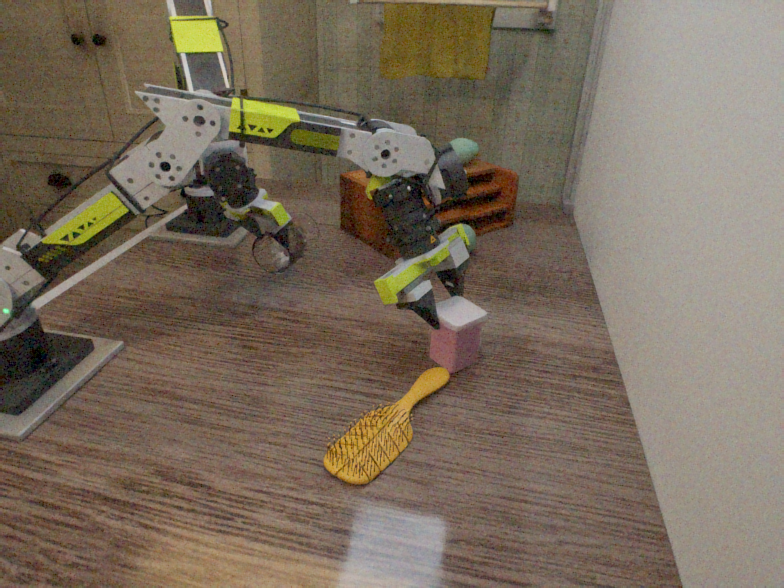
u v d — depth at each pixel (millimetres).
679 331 532
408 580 452
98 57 1595
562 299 894
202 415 625
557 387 688
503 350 758
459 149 1128
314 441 593
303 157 1936
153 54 1564
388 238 701
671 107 635
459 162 645
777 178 381
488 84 1862
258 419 622
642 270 678
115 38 1558
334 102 2009
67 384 649
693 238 525
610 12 1066
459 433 610
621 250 791
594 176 1057
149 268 955
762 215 397
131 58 1584
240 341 761
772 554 330
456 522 505
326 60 1939
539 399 666
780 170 378
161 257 996
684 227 552
